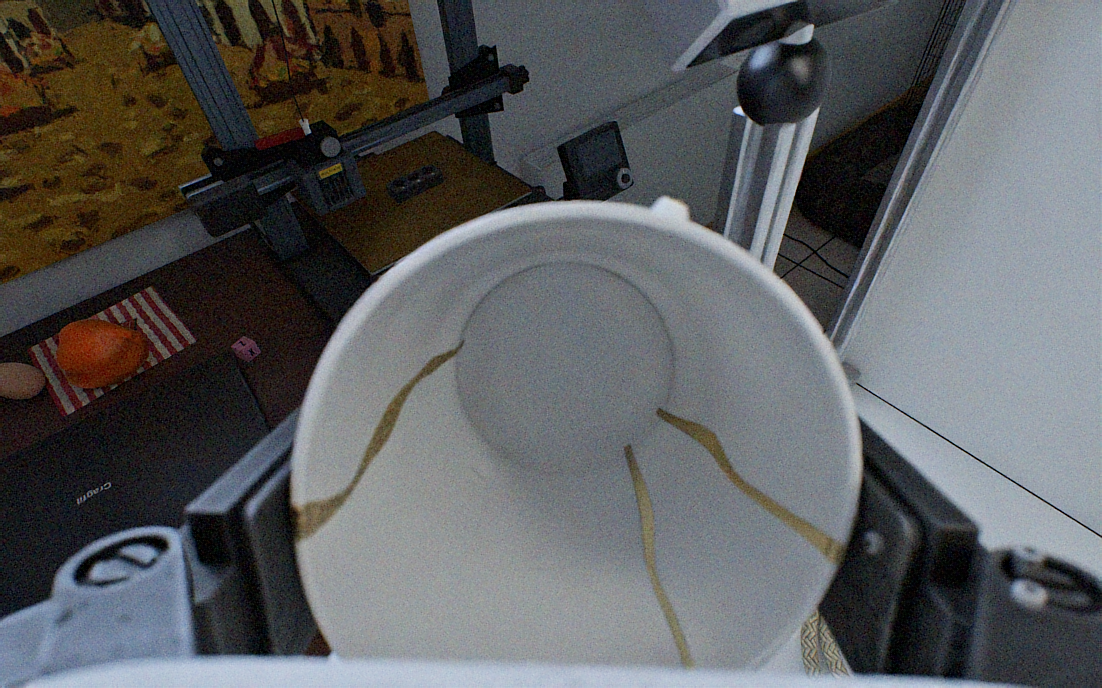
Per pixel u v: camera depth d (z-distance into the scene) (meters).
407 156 0.822
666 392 0.158
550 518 0.146
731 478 0.118
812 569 0.087
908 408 0.530
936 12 2.219
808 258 1.892
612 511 0.144
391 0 0.871
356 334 0.081
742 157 0.195
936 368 0.487
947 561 0.069
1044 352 0.413
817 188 1.925
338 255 0.761
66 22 0.655
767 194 0.195
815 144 2.153
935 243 0.434
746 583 0.099
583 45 1.184
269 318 0.760
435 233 0.693
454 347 0.150
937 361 0.483
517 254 0.131
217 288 0.809
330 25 0.835
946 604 0.067
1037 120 0.349
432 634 0.100
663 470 0.145
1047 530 0.455
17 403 0.686
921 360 0.494
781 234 0.220
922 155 0.391
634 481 0.149
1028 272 0.395
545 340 0.165
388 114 0.967
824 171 1.919
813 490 0.091
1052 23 0.322
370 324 0.084
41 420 0.666
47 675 0.052
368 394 0.103
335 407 0.088
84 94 0.699
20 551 0.531
